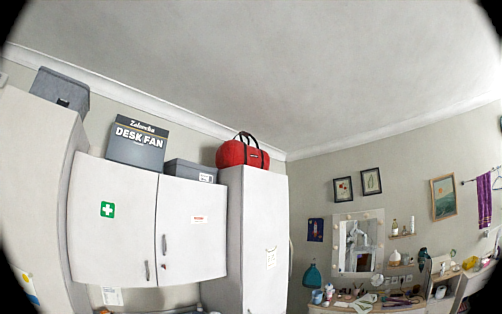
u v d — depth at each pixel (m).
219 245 0.890
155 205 0.694
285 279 1.030
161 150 0.929
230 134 1.681
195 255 0.761
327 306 0.994
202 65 0.862
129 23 0.504
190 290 0.942
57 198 0.273
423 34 0.419
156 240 0.639
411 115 1.185
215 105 1.254
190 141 1.356
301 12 0.546
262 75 0.954
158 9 0.485
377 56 0.689
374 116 1.301
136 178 0.656
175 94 1.097
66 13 0.245
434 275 0.504
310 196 1.975
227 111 1.339
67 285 0.172
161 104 1.167
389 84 0.877
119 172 0.598
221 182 1.124
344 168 1.765
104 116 0.837
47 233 0.192
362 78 0.885
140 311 0.586
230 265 0.862
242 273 0.787
